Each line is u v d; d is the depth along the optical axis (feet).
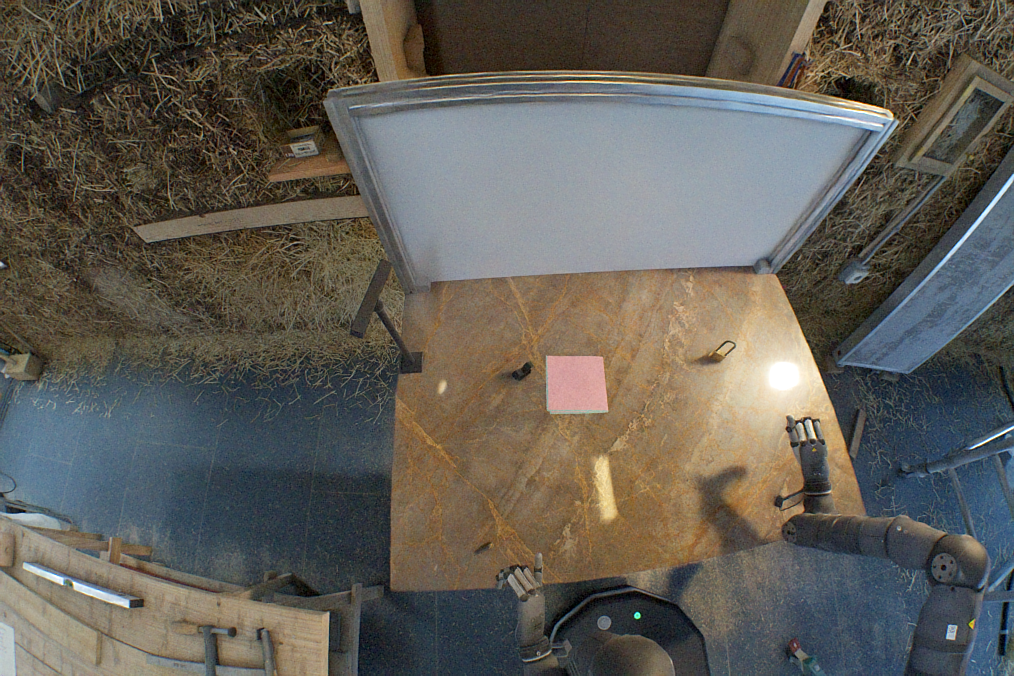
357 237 4.169
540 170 2.649
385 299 5.393
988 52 1.931
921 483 4.822
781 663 3.759
